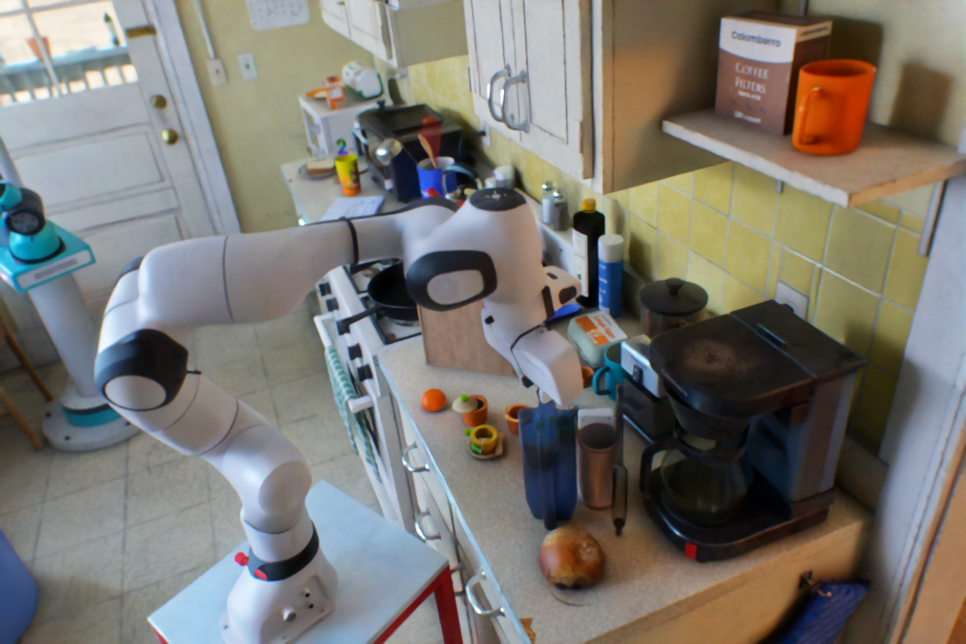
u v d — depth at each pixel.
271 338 3.580
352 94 3.305
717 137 0.982
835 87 0.835
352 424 2.936
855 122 0.856
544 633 1.029
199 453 1.069
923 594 1.131
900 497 1.082
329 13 2.592
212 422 1.047
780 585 1.137
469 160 2.524
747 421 1.006
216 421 1.052
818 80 0.842
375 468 1.971
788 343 1.020
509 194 0.875
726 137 0.978
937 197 0.905
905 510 1.080
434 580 1.362
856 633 1.266
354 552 1.416
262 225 3.706
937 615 1.191
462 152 2.419
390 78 3.320
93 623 2.247
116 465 2.883
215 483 2.728
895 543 1.118
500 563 1.141
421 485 1.769
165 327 0.868
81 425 3.045
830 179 0.824
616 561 1.119
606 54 1.000
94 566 2.445
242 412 1.158
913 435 1.027
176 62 3.202
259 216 3.679
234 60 3.301
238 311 0.856
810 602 1.148
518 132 1.294
